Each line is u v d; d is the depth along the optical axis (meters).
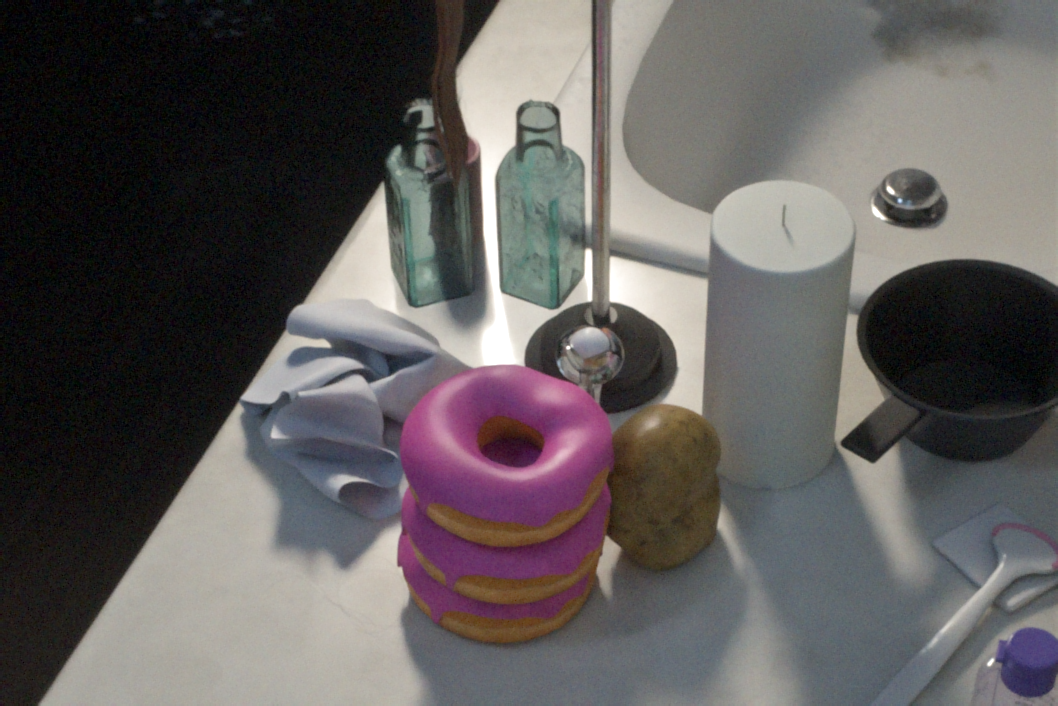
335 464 1.293
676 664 1.218
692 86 1.656
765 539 1.275
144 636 1.229
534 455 1.208
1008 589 1.245
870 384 1.353
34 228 2.624
